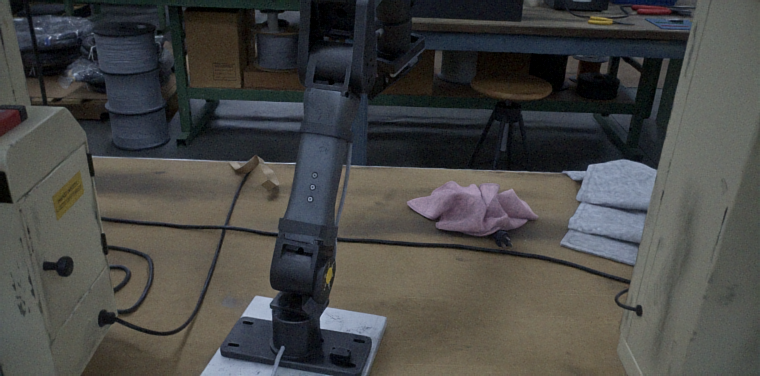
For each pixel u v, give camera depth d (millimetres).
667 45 2366
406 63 1073
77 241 758
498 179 1413
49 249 694
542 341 925
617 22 2363
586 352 907
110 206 1238
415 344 909
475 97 3435
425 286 1037
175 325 927
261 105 4108
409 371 859
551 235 1200
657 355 775
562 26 2309
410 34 1063
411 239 1168
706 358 705
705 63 684
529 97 2526
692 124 708
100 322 822
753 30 597
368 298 1002
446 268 1086
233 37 3312
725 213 633
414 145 3600
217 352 853
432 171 1438
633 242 1176
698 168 691
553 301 1013
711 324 685
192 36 3304
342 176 1397
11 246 647
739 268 655
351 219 1227
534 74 3594
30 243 656
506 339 926
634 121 3477
